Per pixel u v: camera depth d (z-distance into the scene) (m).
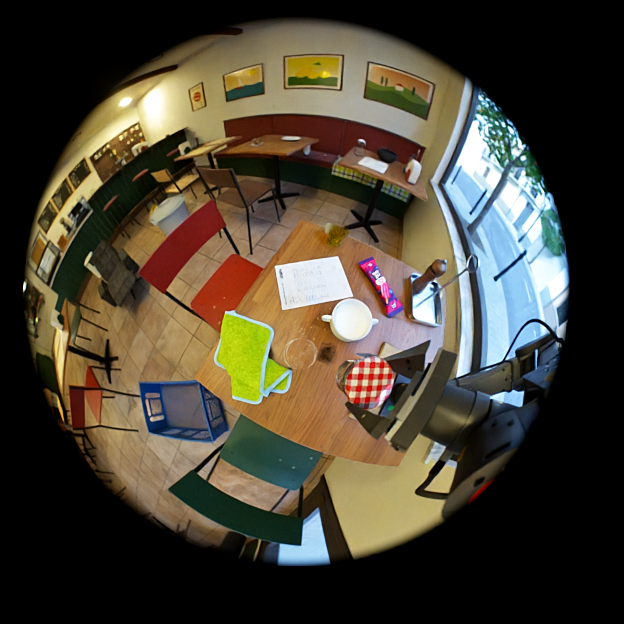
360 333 0.400
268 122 1.555
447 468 0.119
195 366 1.028
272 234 1.588
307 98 1.124
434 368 0.105
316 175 1.825
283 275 0.497
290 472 0.422
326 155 1.663
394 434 0.081
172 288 1.321
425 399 0.089
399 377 0.338
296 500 0.539
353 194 1.829
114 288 0.935
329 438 0.297
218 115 1.557
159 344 1.079
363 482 0.363
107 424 0.524
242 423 0.529
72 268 0.918
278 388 0.355
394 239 1.596
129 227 1.903
